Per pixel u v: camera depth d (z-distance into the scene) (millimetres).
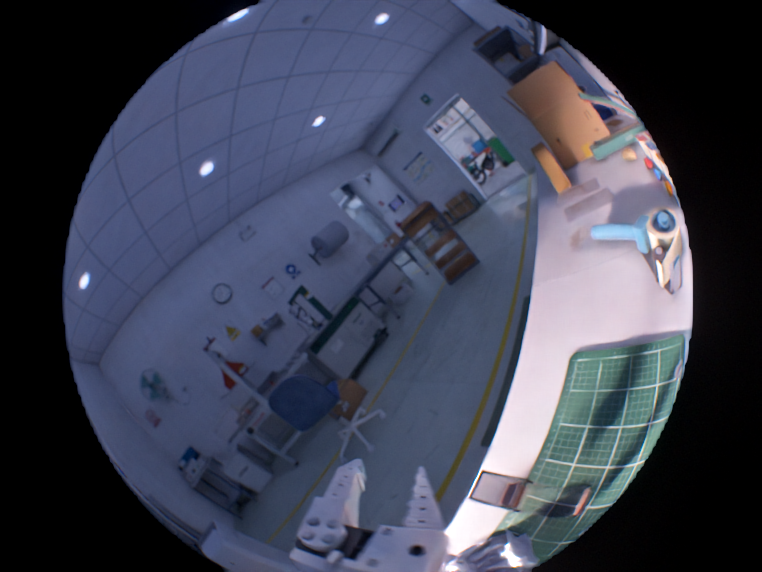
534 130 3026
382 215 6642
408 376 2138
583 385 220
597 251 344
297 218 3909
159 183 1381
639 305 200
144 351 2128
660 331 143
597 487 101
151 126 811
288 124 2380
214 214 2691
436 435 1333
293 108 2153
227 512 1733
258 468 2200
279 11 625
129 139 675
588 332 268
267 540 1221
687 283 93
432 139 4312
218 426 1991
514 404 297
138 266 1814
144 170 1088
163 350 2308
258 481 2134
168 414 2088
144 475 969
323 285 3853
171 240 2178
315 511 82
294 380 1481
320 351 2720
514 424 271
